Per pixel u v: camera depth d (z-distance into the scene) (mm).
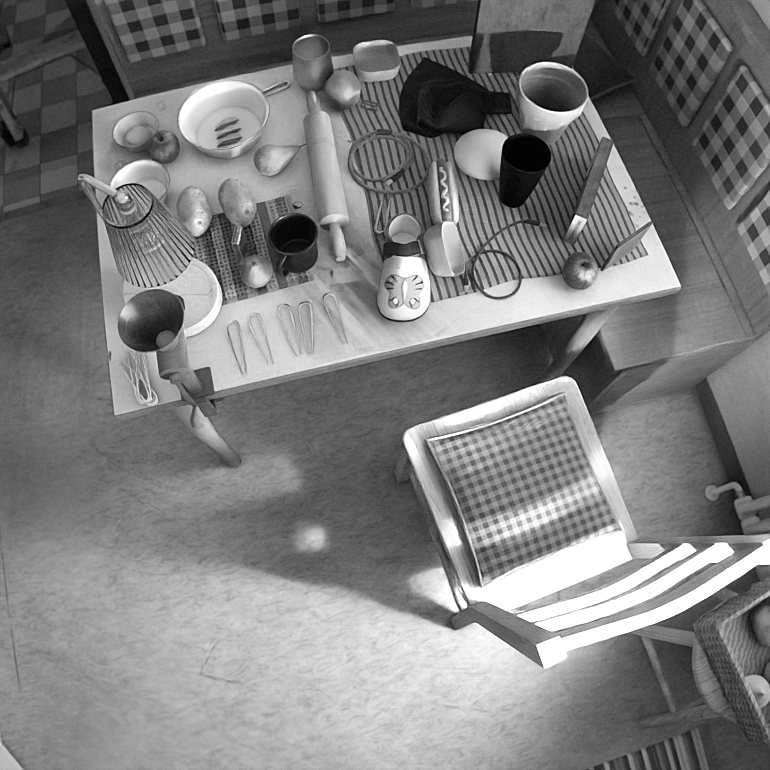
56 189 2133
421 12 1720
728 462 1818
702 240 1605
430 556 1757
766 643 1218
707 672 1243
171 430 1859
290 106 1306
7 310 1979
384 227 1201
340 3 1603
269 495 1804
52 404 1878
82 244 2059
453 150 1272
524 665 1664
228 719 1607
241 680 1641
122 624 1679
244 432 1861
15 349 1935
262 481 1816
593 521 1309
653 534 1781
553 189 1246
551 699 1635
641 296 1178
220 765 1566
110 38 1527
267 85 1326
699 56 1400
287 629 1687
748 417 1684
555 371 1741
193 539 1760
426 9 1713
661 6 1477
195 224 1147
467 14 1762
